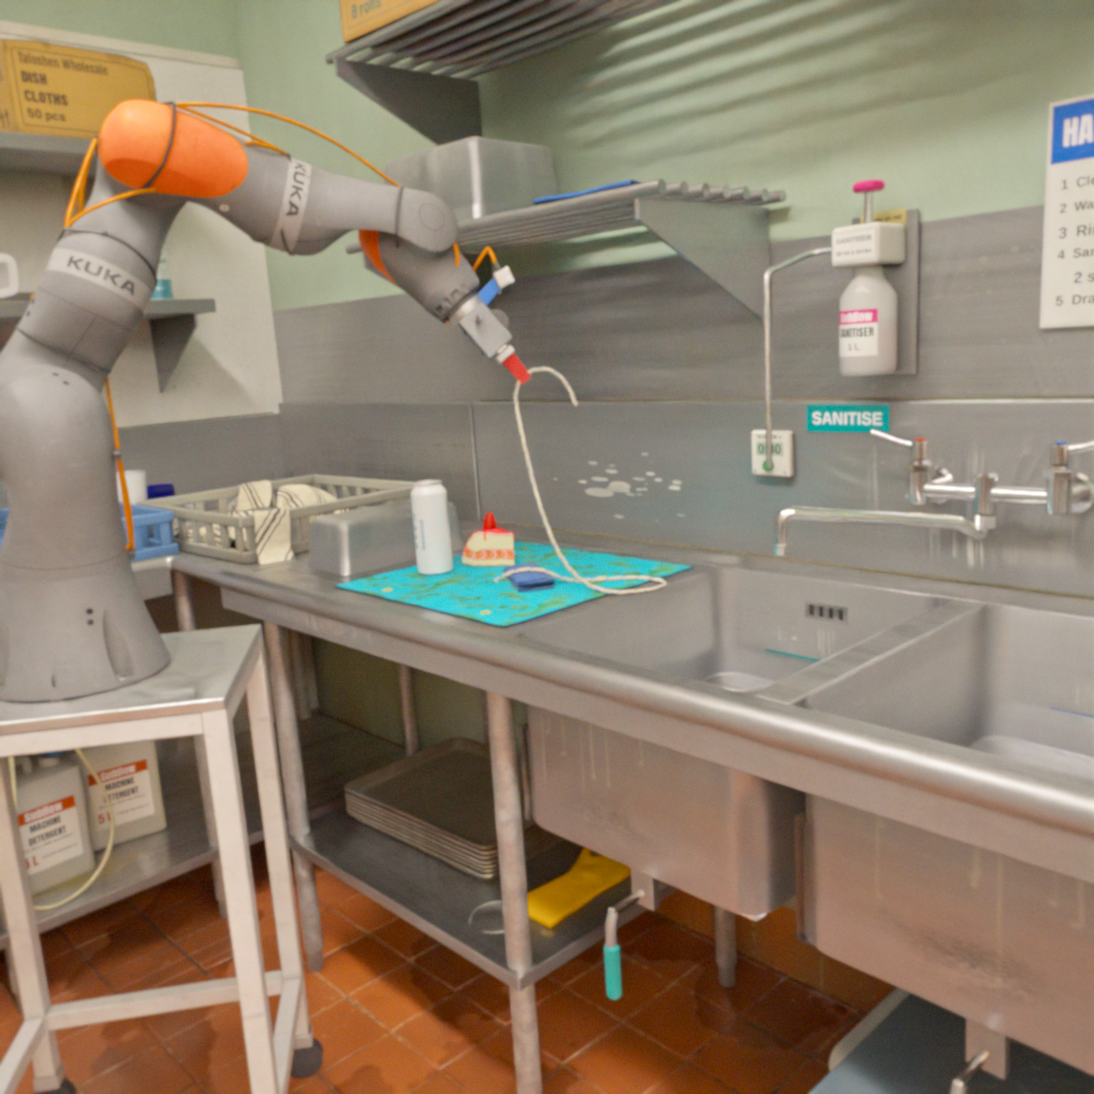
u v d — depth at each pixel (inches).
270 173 58.03
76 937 92.36
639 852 52.81
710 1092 68.52
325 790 102.22
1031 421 57.54
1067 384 57.07
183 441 112.03
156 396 110.66
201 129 55.34
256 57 111.03
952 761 36.48
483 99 86.66
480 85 86.61
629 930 87.44
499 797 60.36
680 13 70.90
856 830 42.73
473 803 80.44
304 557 84.13
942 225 60.45
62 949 90.64
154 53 106.77
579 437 83.95
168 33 107.73
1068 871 33.89
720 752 44.03
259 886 98.92
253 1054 56.60
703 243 64.12
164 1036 77.98
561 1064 72.09
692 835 49.78
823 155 65.10
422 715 111.70
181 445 111.92
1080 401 55.52
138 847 92.91
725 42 68.75
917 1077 49.27
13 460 51.86
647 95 74.20
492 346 63.81
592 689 49.07
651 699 46.24
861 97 62.61
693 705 44.51
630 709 47.62
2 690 54.64
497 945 65.21
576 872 72.49
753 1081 69.28
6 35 97.51
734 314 72.21
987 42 56.86
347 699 123.19
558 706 51.40
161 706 52.10
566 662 50.60
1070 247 55.39
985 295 59.40
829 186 65.19
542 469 87.99
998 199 57.92
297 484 106.97
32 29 98.80
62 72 91.03
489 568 74.91
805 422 68.12
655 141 74.43
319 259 109.58
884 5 60.60
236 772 54.01
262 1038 56.49
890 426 63.75
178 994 69.67
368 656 117.72
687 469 76.24
